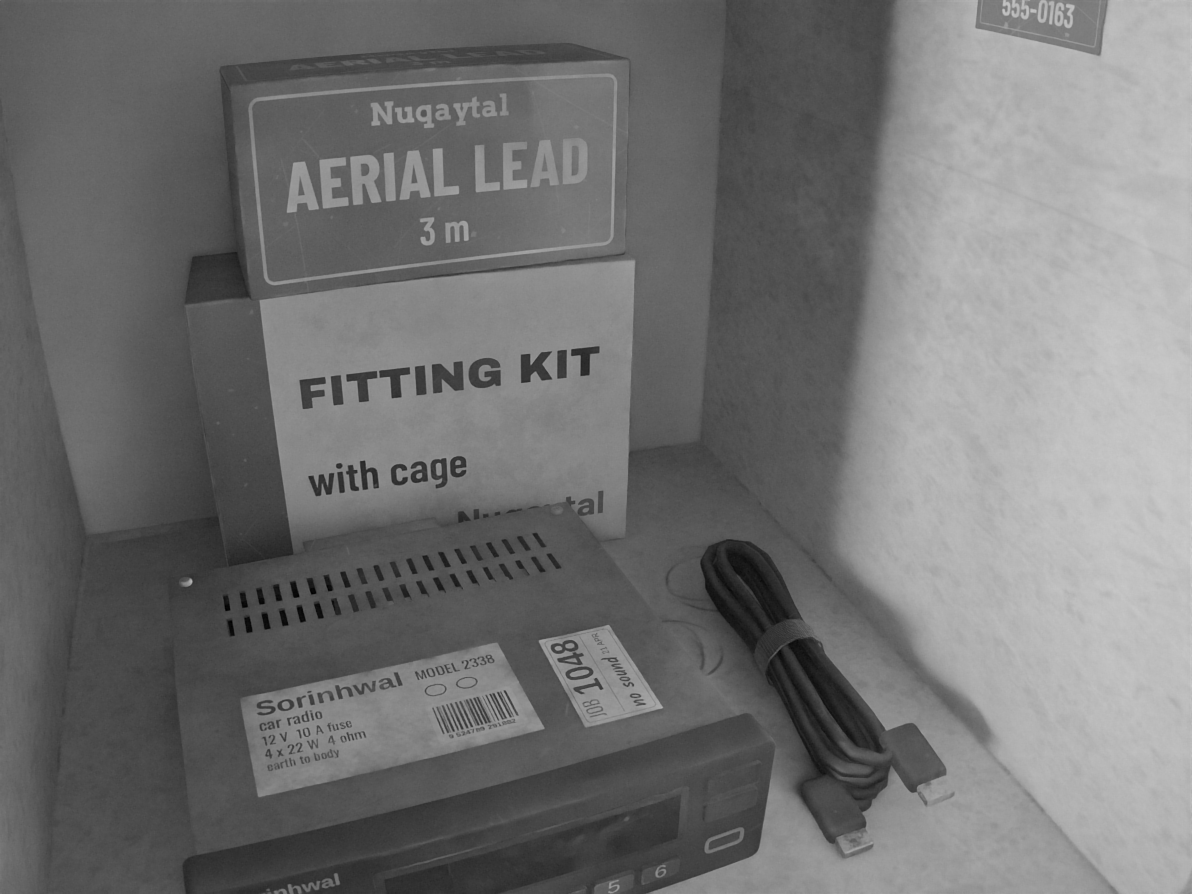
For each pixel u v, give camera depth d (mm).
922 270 392
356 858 272
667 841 318
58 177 438
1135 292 288
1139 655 303
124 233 461
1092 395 313
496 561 420
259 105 377
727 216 548
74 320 470
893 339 419
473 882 292
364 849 275
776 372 521
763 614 429
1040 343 334
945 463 396
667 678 352
